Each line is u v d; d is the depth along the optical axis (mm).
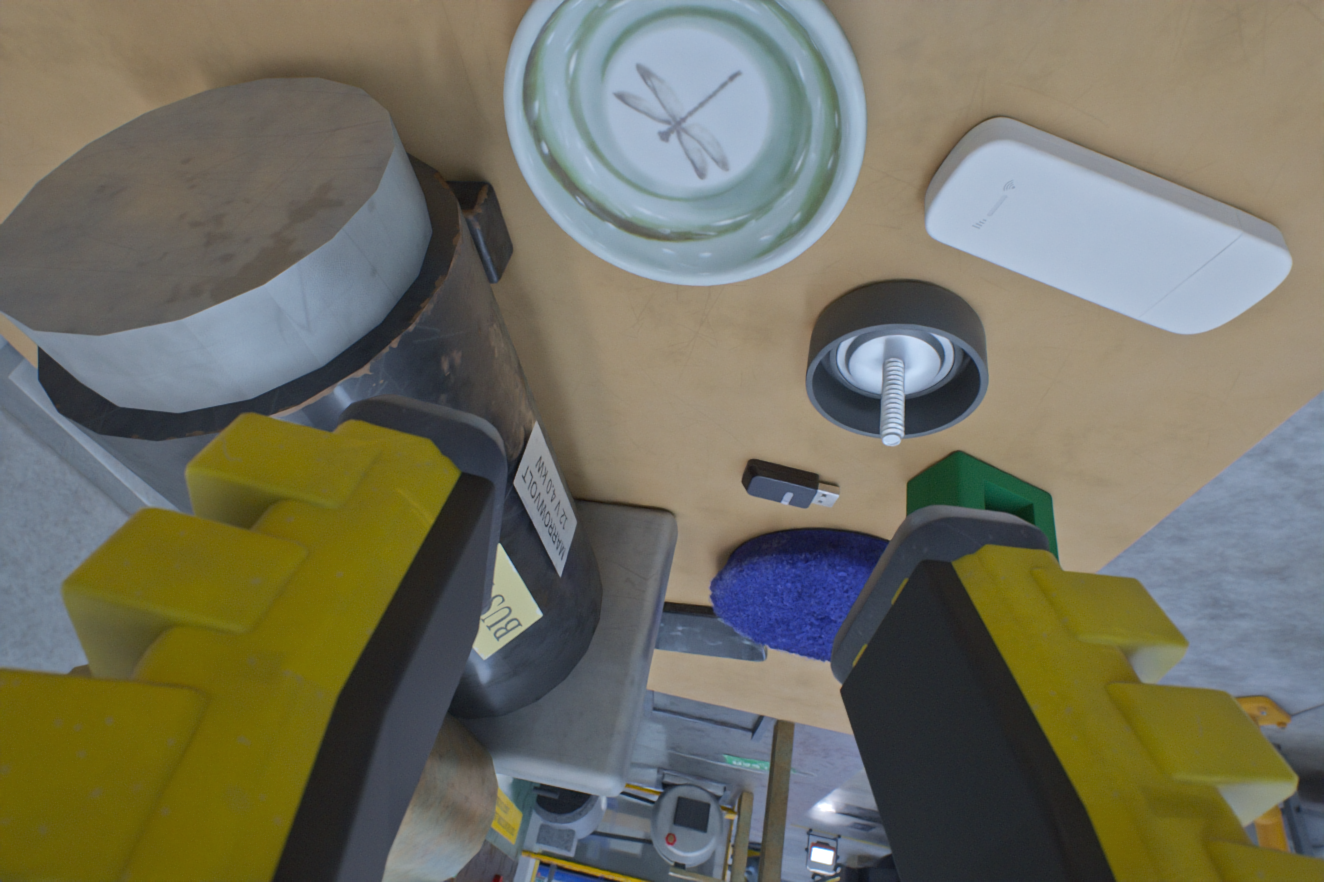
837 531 376
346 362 170
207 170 179
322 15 208
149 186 178
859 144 180
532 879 2566
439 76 215
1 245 172
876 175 212
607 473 381
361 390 172
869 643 66
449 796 270
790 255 212
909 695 59
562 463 382
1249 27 164
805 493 339
